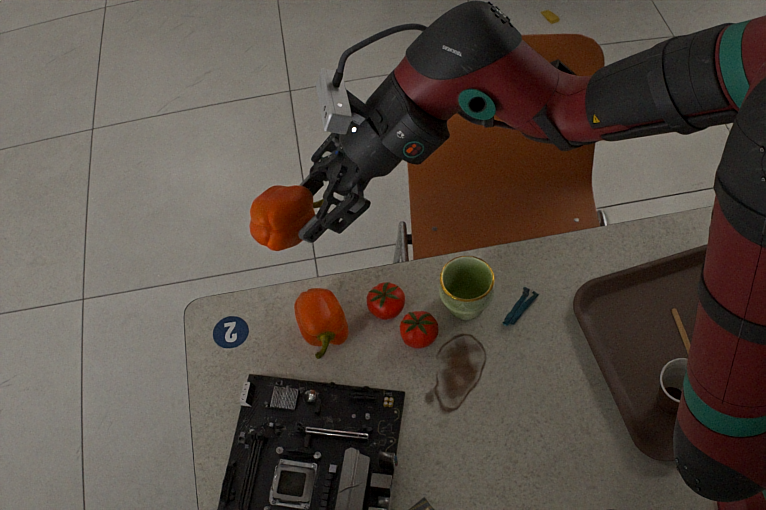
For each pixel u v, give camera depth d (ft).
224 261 7.338
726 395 2.133
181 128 8.314
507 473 3.657
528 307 4.152
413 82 2.849
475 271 4.118
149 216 7.674
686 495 3.532
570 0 9.229
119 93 8.683
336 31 9.054
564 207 5.701
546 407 3.834
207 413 3.890
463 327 4.104
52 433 6.414
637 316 4.075
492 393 3.891
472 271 4.125
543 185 5.755
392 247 7.345
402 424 3.822
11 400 6.596
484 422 3.808
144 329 6.967
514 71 2.805
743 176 1.743
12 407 6.557
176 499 6.076
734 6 9.144
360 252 7.330
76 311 7.098
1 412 6.530
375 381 3.956
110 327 6.990
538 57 2.884
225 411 3.893
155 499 6.077
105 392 6.626
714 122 2.389
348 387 3.931
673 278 4.192
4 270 7.391
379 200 7.653
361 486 3.560
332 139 3.298
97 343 6.902
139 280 7.260
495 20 2.739
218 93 8.579
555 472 3.645
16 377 6.726
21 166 8.153
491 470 3.669
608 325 4.055
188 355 4.077
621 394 3.799
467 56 2.736
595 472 3.632
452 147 5.552
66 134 8.379
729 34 2.219
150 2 9.599
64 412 6.525
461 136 5.493
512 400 3.865
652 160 7.796
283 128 8.233
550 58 5.077
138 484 6.151
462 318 4.107
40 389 6.654
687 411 2.359
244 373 4.008
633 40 8.805
